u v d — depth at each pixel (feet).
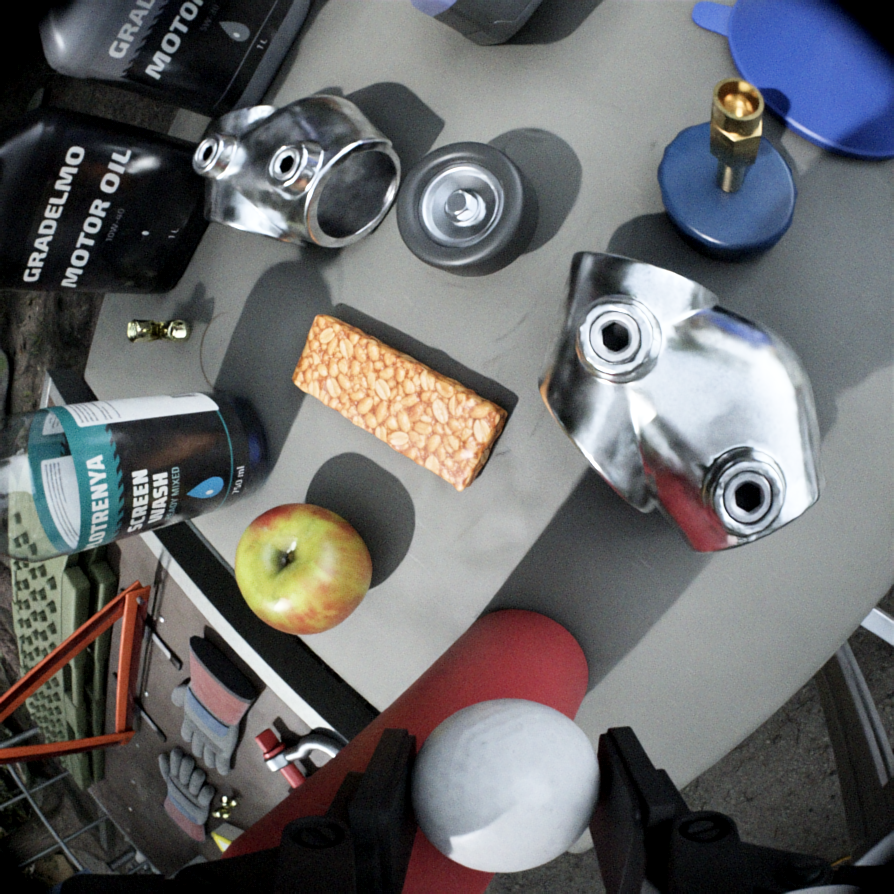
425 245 0.707
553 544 0.849
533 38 0.717
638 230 0.717
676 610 0.774
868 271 0.567
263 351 1.056
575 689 0.759
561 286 0.783
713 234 0.596
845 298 0.593
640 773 0.284
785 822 2.842
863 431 0.609
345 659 1.082
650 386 0.561
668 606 0.779
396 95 0.845
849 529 0.635
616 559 0.807
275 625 0.863
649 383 0.561
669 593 0.776
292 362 1.025
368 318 0.936
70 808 11.869
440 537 0.937
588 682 0.854
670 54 0.628
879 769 0.807
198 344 1.146
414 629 0.991
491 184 0.673
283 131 0.727
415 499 0.947
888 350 0.572
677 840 0.212
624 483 0.603
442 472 0.859
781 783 2.849
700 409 0.540
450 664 0.712
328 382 0.930
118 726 2.351
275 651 1.908
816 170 0.572
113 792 3.251
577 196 0.747
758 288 0.654
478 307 0.846
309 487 1.049
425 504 0.940
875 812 0.695
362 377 0.898
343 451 1.000
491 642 0.761
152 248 1.003
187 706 2.014
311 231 0.779
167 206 0.950
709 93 0.619
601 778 0.341
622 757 0.315
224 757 2.024
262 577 0.848
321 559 0.846
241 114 0.779
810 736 2.750
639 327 0.529
